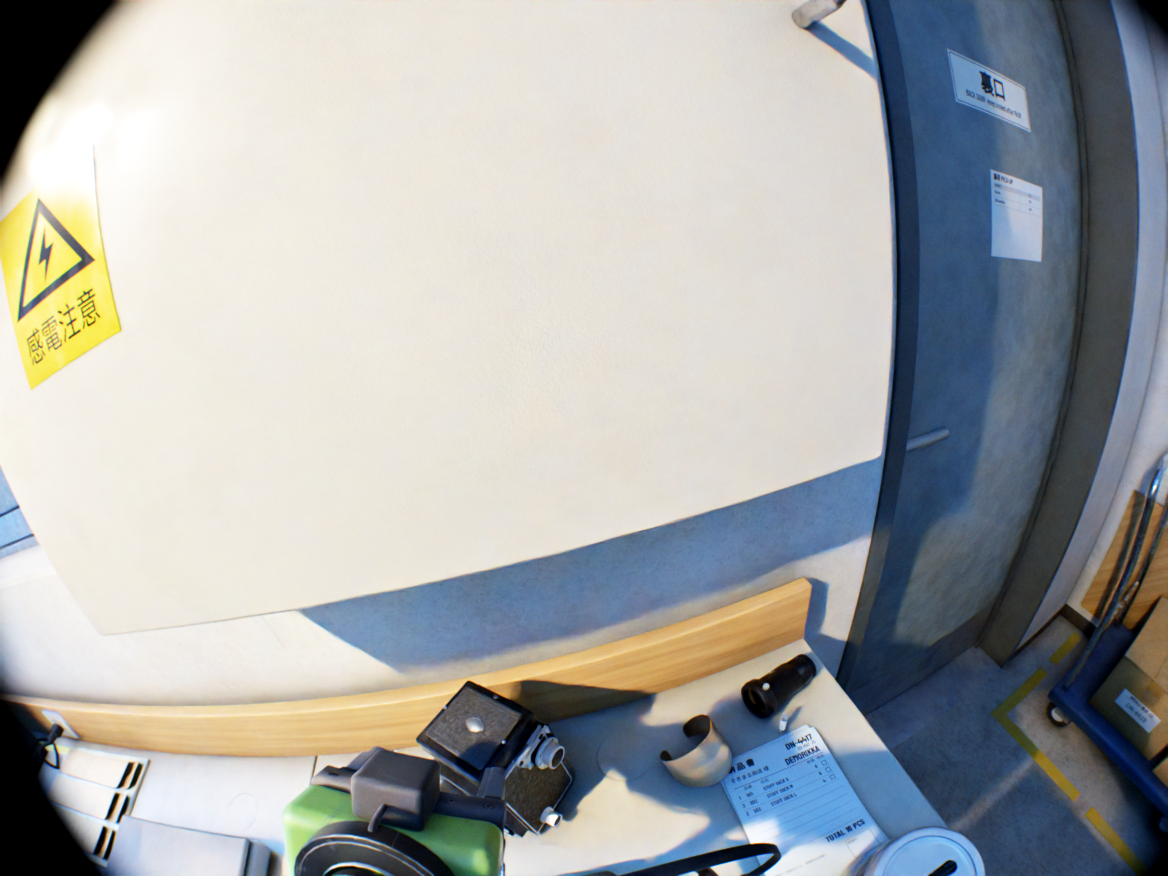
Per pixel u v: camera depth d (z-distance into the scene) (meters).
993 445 0.718
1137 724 0.503
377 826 0.110
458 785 0.258
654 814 0.313
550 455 0.178
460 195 0.131
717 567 0.424
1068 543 0.806
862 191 0.166
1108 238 0.537
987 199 0.498
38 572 0.204
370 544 0.170
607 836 0.297
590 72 0.124
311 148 0.108
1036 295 0.607
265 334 0.128
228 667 0.322
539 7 0.108
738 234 0.162
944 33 0.371
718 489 0.207
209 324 0.118
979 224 0.511
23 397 0.085
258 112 0.095
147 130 0.077
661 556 0.399
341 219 0.122
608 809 0.322
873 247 0.179
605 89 0.128
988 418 0.680
